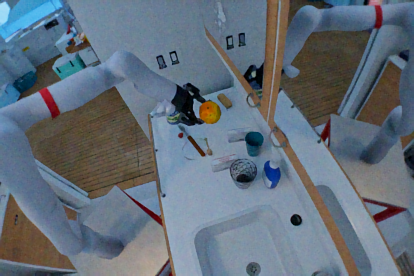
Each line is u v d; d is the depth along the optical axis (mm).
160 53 780
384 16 86
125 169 1836
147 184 1703
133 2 592
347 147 168
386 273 130
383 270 134
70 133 2311
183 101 574
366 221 158
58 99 330
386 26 88
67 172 1932
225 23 402
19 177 272
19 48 3557
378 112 120
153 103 983
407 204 106
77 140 2205
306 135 242
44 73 3862
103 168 1885
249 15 278
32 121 322
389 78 101
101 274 683
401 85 93
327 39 148
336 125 176
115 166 1876
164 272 983
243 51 363
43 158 2135
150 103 978
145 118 1047
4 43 3335
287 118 282
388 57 96
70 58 3028
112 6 579
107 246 652
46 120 2623
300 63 203
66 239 446
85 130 2285
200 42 794
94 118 2391
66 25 4184
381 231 137
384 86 108
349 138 162
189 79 931
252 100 422
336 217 213
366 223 158
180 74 895
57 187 1307
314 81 190
